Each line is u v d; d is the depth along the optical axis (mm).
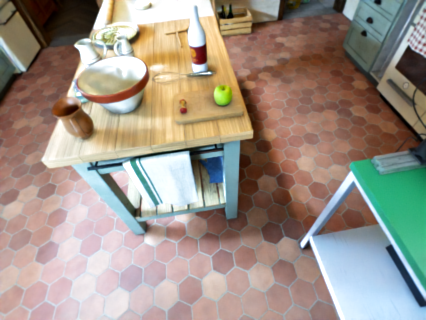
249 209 1683
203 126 926
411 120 1956
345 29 3220
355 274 1195
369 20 2276
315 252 1290
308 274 1413
